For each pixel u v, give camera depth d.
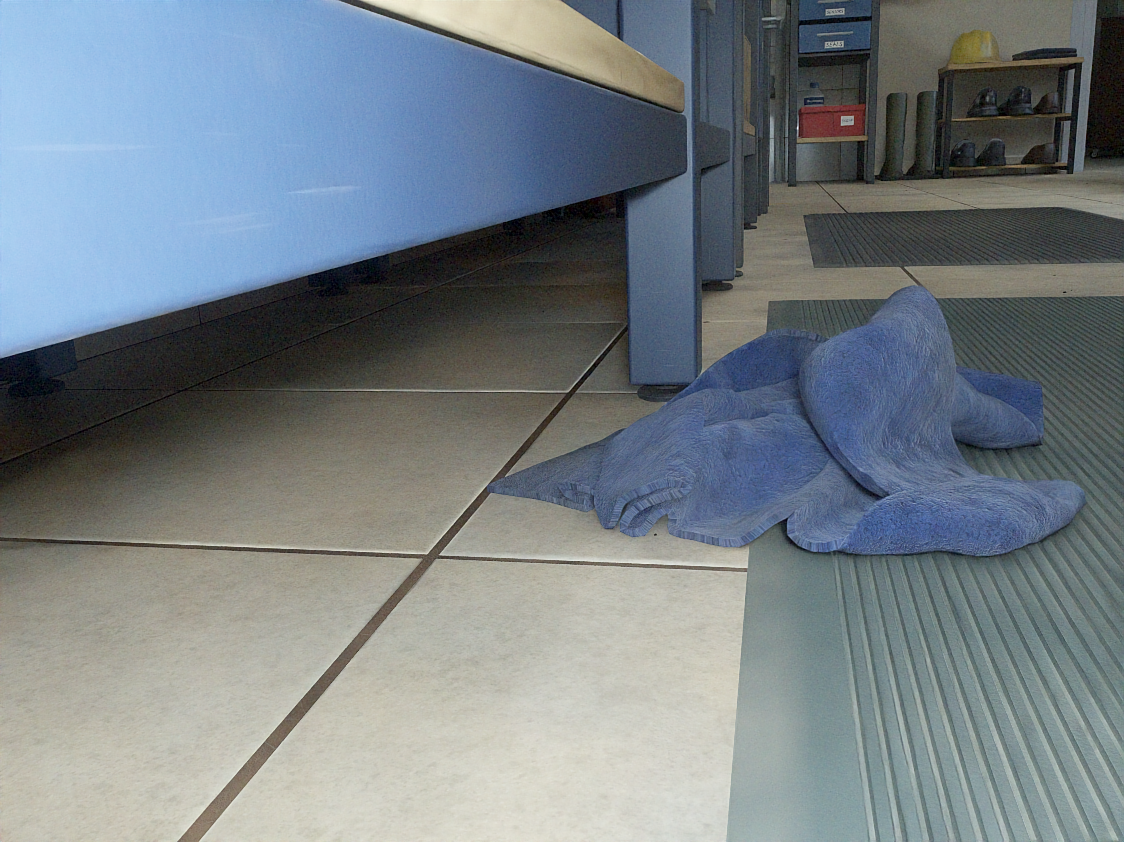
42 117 0.079
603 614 0.365
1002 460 0.507
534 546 0.431
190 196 0.099
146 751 0.291
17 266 0.077
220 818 0.260
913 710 0.288
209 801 0.268
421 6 0.165
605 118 0.332
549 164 0.252
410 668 0.332
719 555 0.413
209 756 0.288
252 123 0.111
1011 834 0.236
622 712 0.301
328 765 0.280
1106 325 0.851
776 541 0.420
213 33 0.103
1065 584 0.366
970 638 0.328
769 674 0.315
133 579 0.414
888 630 0.335
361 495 0.508
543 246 1.875
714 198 1.156
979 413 0.486
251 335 1.008
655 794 0.262
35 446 0.626
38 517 0.495
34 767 0.286
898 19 4.474
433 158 0.168
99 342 0.927
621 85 0.372
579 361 0.814
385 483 0.525
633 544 0.429
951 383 0.456
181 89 0.097
